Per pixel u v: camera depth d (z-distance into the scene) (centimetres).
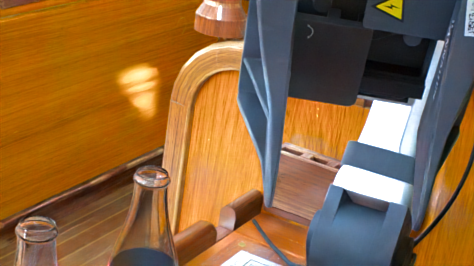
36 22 233.1
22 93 236.8
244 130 107.3
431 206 98.0
